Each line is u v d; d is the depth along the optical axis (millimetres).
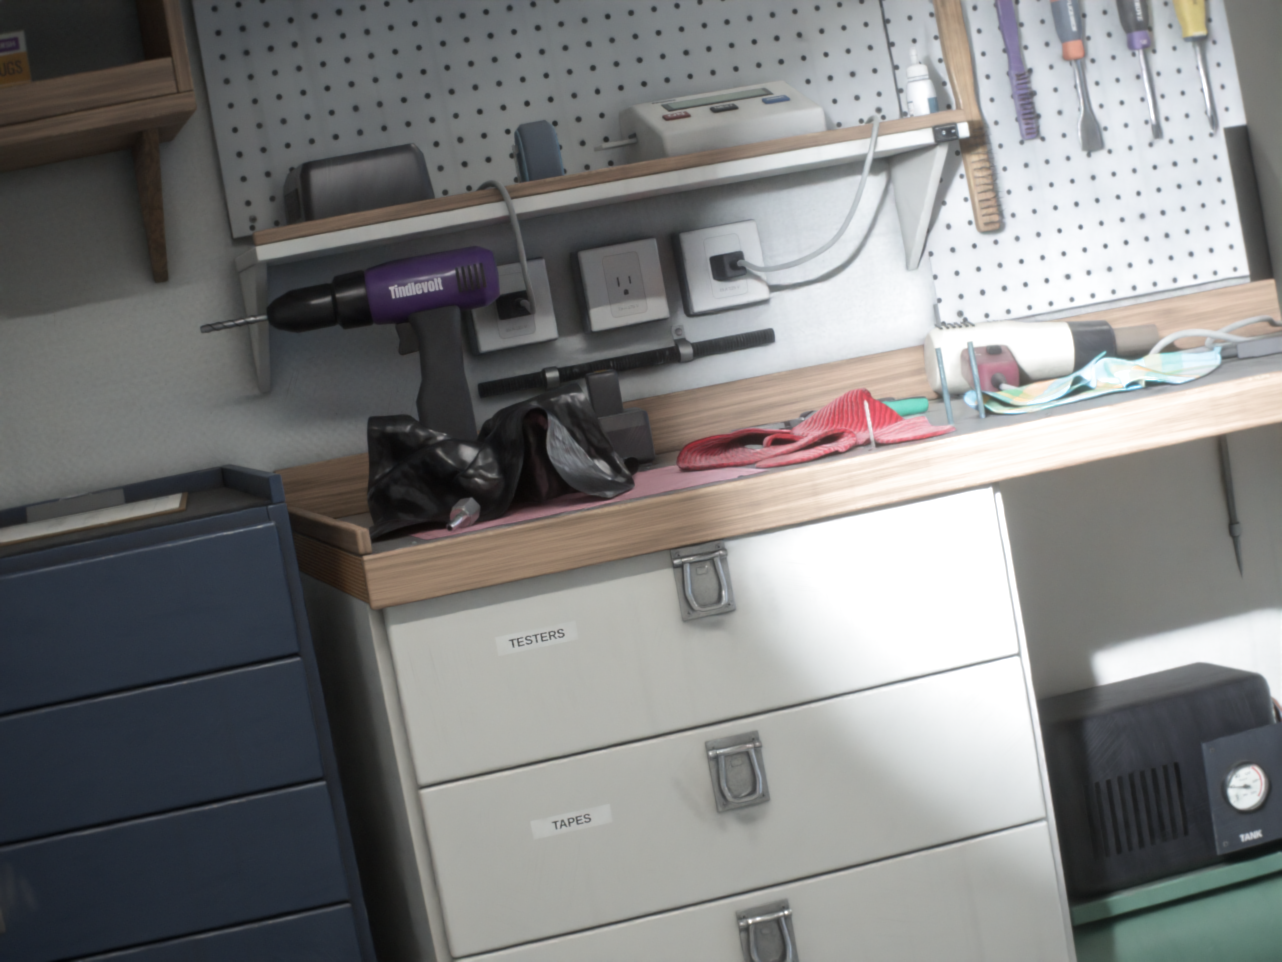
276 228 2691
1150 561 3141
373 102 2913
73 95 2553
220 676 2436
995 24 3071
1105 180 3106
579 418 2583
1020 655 2523
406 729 2384
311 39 2896
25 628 2394
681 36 2988
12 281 2849
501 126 2946
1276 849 2961
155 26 2689
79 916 2411
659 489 2486
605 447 2586
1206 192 3135
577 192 2759
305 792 2456
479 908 2398
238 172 2883
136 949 2425
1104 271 3108
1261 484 3171
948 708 2491
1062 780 2895
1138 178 3115
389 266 2757
